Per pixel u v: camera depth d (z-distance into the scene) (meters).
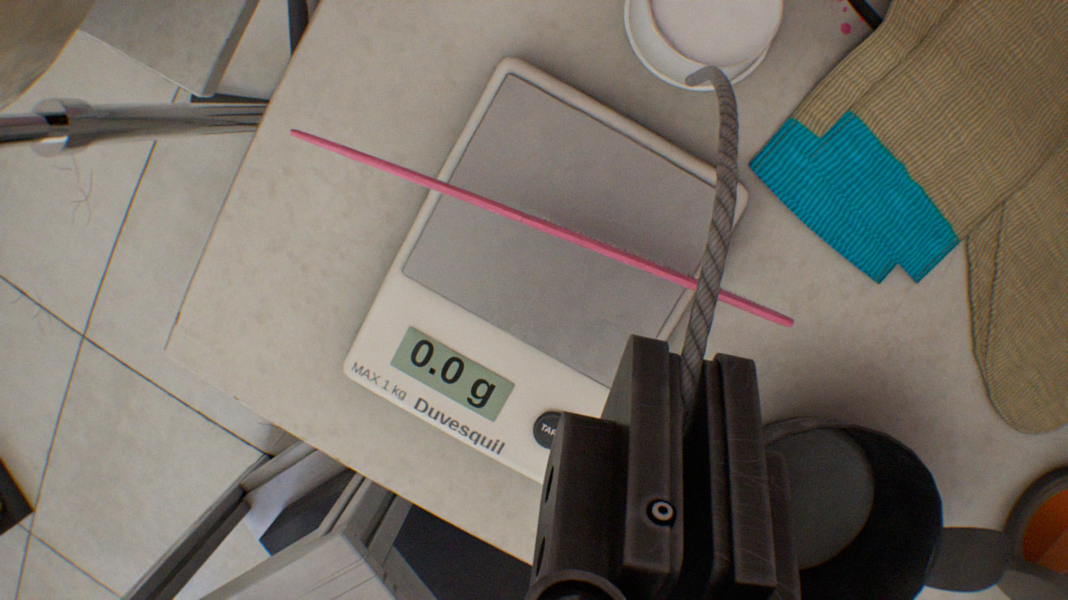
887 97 0.352
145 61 0.458
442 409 0.382
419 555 1.048
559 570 0.097
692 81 0.215
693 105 0.368
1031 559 0.392
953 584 0.345
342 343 0.400
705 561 0.097
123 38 0.456
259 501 1.161
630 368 0.115
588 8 0.363
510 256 0.363
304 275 0.395
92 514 1.362
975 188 0.357
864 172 0.362
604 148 0.352
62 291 1.280
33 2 0.236
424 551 1.046
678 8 0.314
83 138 0.576
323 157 0.383
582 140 0.352
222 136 1.211
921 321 0.380
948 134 0.350
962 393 0.386
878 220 0.366
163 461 1.326
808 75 0.362
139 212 1.243
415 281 0.371
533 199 0.358
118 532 1.364
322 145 0.336
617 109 0.371
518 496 0.410
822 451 0.394
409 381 0.380
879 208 0.365
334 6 0.369
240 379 0.407
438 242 0.364
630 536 0.093
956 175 0.356
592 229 0.359
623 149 0.352
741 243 0.379
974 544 0.340
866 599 0.368
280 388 0.407
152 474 1.333
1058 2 0.331
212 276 0.398
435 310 0.373
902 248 0.367
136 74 1.200
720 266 0.121
